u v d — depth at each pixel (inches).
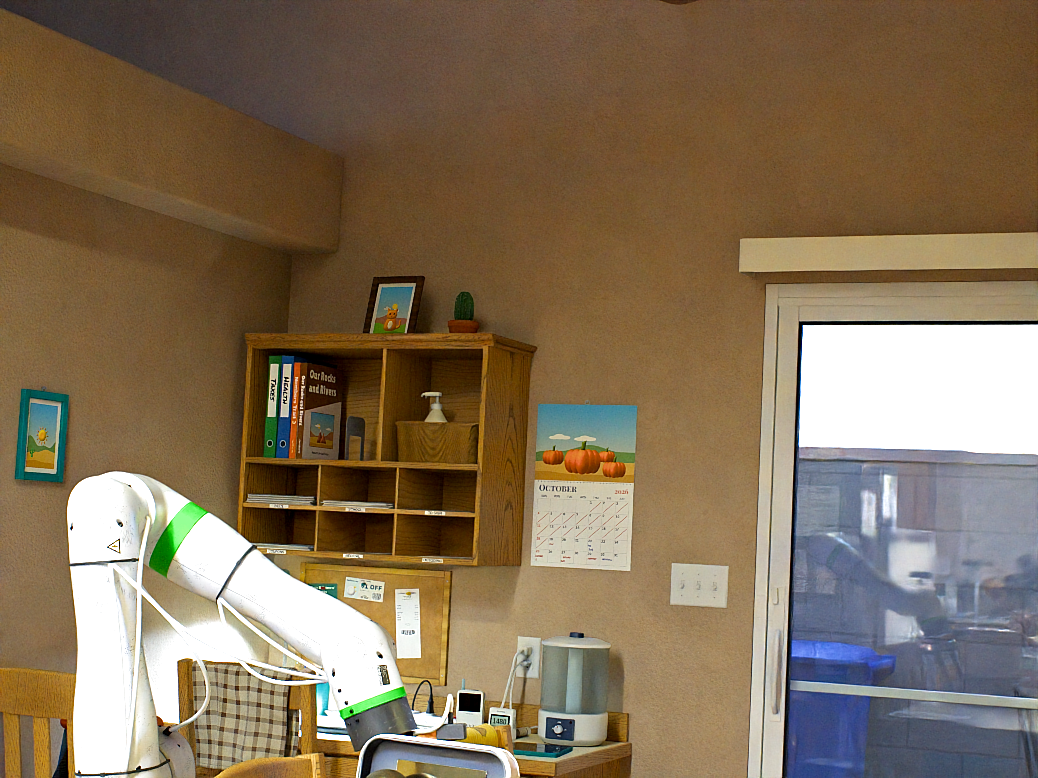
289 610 108.91
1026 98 181.47
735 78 194.22
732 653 188.13
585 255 199.26
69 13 231.66
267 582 109.41
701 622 189.81
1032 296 179.58
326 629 104.43
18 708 157.20
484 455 189.29
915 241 178.99
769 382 189.48
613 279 197.64
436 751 96.21
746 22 194.33
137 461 186.05
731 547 189.30
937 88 185.24
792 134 191.03
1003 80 182.58
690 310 193.70
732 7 195.15
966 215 182.77
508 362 194.84
